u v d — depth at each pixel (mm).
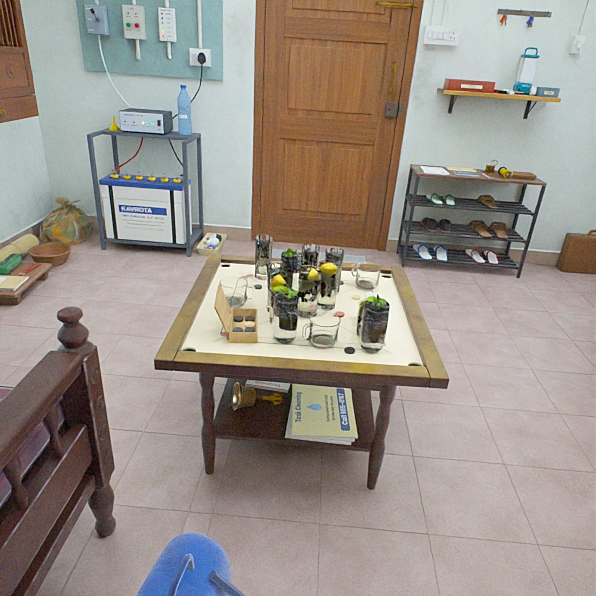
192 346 1318
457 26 2828
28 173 3141
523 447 1752
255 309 1461
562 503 1535
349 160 3207
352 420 1563
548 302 2871
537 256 3408
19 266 2675
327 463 1624
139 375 1992
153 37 2930
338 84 3008
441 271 3200
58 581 1215
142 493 1469
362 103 3048
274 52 2948
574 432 1843
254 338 1343
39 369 980
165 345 1285
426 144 3127
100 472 1207
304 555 1320
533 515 1486
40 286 2652
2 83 2348
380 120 3083
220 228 3456
